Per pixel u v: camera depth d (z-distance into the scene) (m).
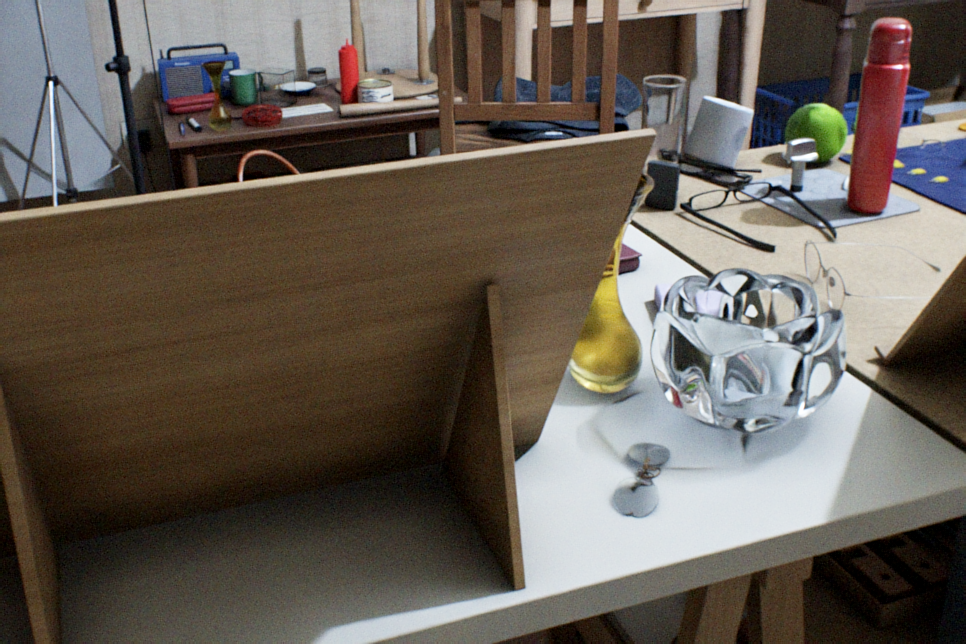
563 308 0.685
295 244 0.556
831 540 0.732
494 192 0.572
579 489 0.766
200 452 0.686
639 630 1.525
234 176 3.279
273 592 0.675
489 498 0.688
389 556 0.704
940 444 0.805
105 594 0.678
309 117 3.001
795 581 0.797
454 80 3.622
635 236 1.212
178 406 0.638
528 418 0.788
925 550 1.206
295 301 0.593
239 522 0.743
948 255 1.134
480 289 0.639
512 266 0.631
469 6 2.367
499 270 0.630
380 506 0.755
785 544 0.718
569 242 0.630
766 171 1.410
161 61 3.162
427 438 0.765
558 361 0.736
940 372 0.905
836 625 1.107
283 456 0.722
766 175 1.395
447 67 2.425
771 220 1.245
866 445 0.807
